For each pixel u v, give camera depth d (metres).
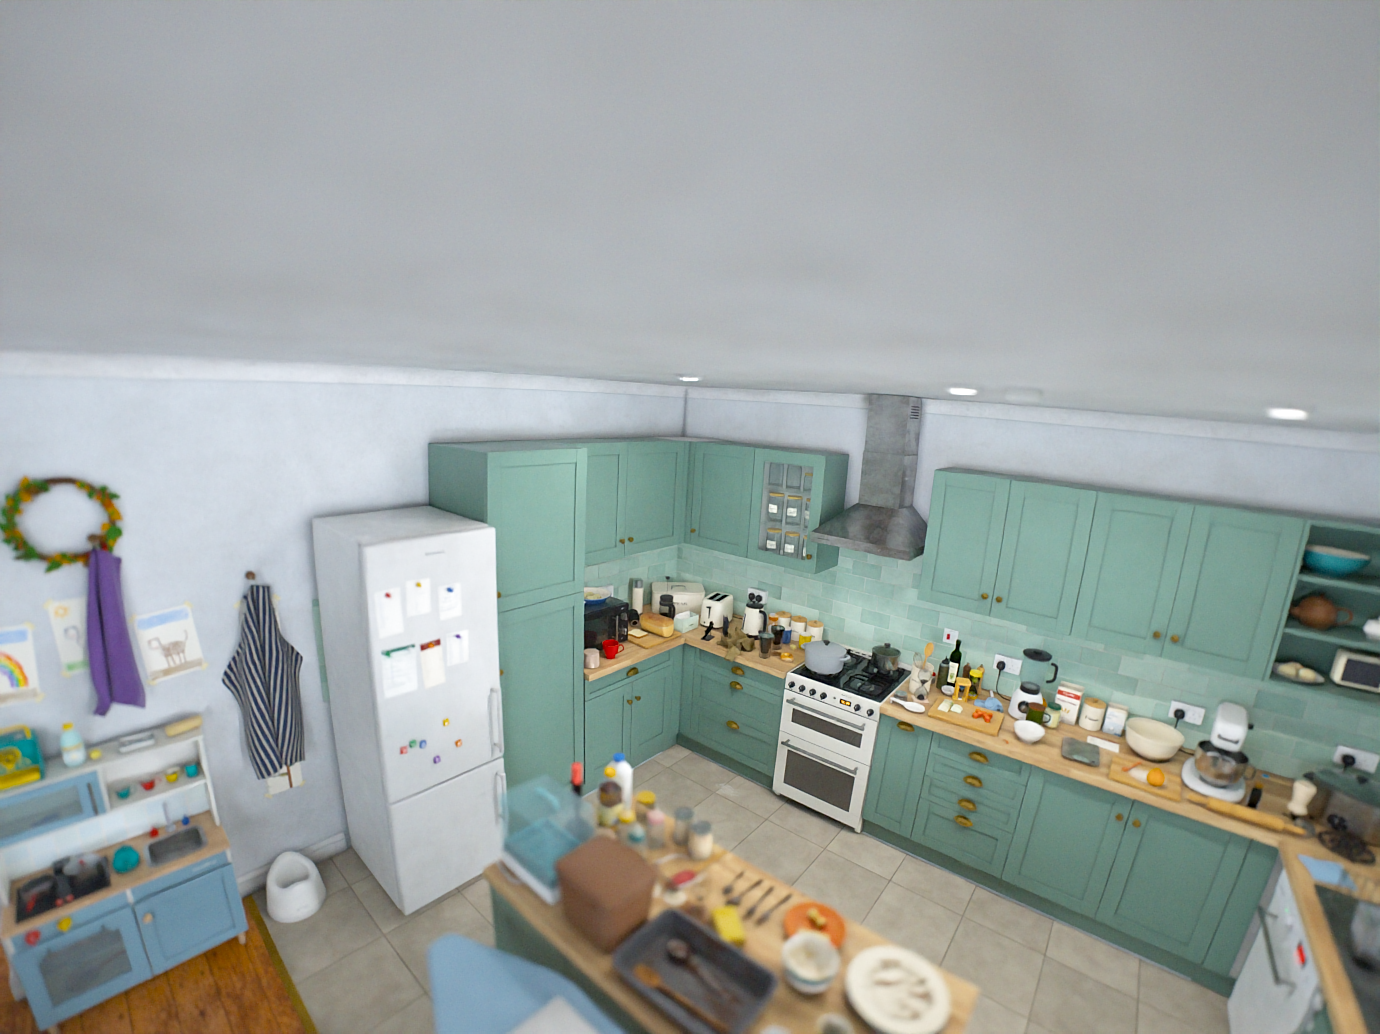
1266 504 2.343
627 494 3.690
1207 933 2.178
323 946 2.315
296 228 0.418
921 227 0.369
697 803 3.569
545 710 3.127
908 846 3.145
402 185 0.333
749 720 3.701
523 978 1.455
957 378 1.632
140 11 0.162
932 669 3.168
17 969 1.647
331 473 2.601
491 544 2.581
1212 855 2.160
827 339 1.022
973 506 2.927
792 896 1.769
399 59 0.198
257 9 0.165
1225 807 2.112
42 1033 1.771
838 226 0.386
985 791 2.776
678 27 0.179
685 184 0.327
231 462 2.264
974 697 3.151
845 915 2.713
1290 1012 1.568
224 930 2.178
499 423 3.272
